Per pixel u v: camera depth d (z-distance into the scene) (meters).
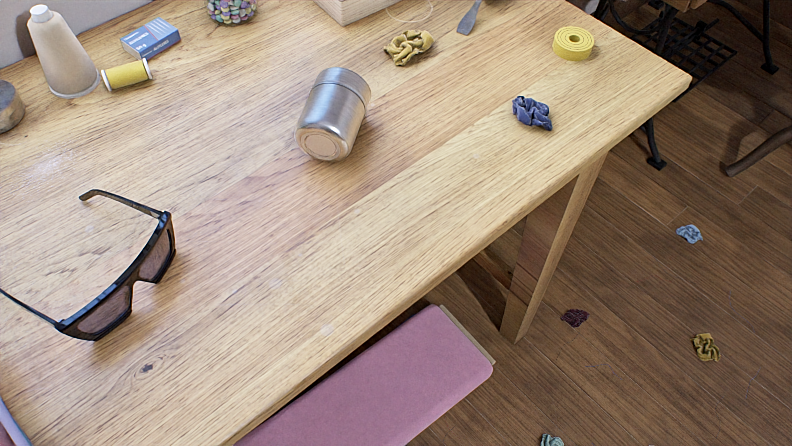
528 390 1.377
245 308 0.631
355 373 1.294
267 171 0.735
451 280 1.535
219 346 0.608
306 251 0.671
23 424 0.562
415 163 0.744
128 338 0.611
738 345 1.443
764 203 1.681
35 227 0.686
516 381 1.388
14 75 0.825
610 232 1.622
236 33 0.878
